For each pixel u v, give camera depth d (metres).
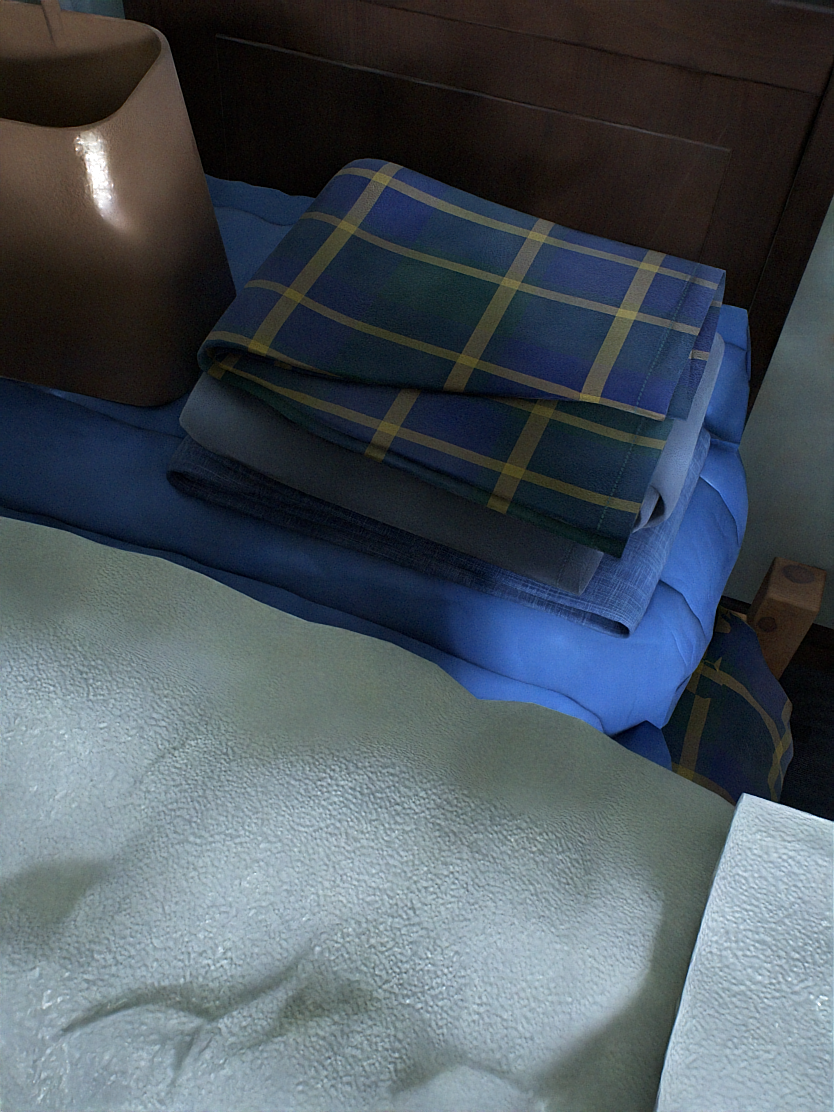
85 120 0.675
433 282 0.623
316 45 1.048
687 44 0.916
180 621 0.342
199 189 0.659
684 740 0.790
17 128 0.552
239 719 0.310
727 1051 0.252
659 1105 0.248
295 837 0.286
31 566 0.353
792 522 1.444
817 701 1.618
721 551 0.676
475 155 1.061
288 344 0.585
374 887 0.282
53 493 0.670
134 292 0.626
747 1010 0.259
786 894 0.276
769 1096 0.247
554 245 0.643
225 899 0.276
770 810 0.287
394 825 0.289
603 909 0.275
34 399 0.700
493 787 0.302
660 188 1.017
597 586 0.591
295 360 0.582
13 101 0.678
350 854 0.287
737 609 1.615
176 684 0.313
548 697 0.636
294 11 1.032
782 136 0.950
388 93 1.049
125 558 0.353
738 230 1.024
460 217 0.656
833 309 1.167
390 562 0.634
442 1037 0.260
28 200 0.586
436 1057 0.257
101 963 0.269
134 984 0.268
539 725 0.328
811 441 1.322
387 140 1.085
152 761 0.300
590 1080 0.258
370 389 0.584
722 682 0.822
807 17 0.870
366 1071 0.249
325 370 0.582
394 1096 0.246
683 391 0.574
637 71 0.955
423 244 0.643
